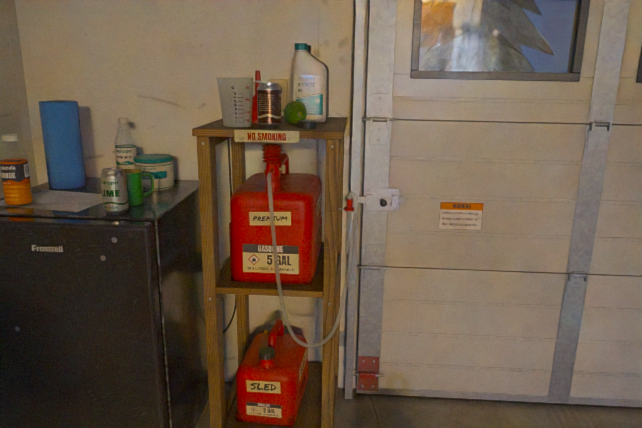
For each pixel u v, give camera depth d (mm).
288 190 1578
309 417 1797
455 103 1804
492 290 1970
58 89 1935
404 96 1809
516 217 1892
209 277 1576
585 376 2036
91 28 1870
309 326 2117
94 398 1528
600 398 2056
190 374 1786
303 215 1545
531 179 1853
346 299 2075
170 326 1577
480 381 2072
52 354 1499
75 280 1433
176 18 1842
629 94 1758
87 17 1861
